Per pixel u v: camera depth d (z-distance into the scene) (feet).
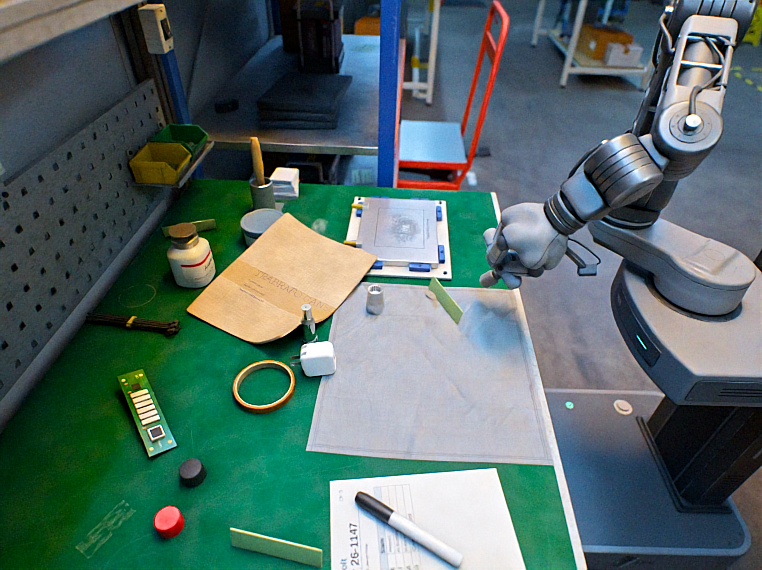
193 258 2.687
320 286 2.773
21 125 2.338
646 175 1.838
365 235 3.151
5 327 2.123
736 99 13.589
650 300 2.751
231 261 3.032
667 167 1.930
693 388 2.402
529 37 18.725
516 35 18.938
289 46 5.805
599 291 7.000
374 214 3.352
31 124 2.401
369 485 1.918
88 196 2.650
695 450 3.574
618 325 2.927
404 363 2.405
